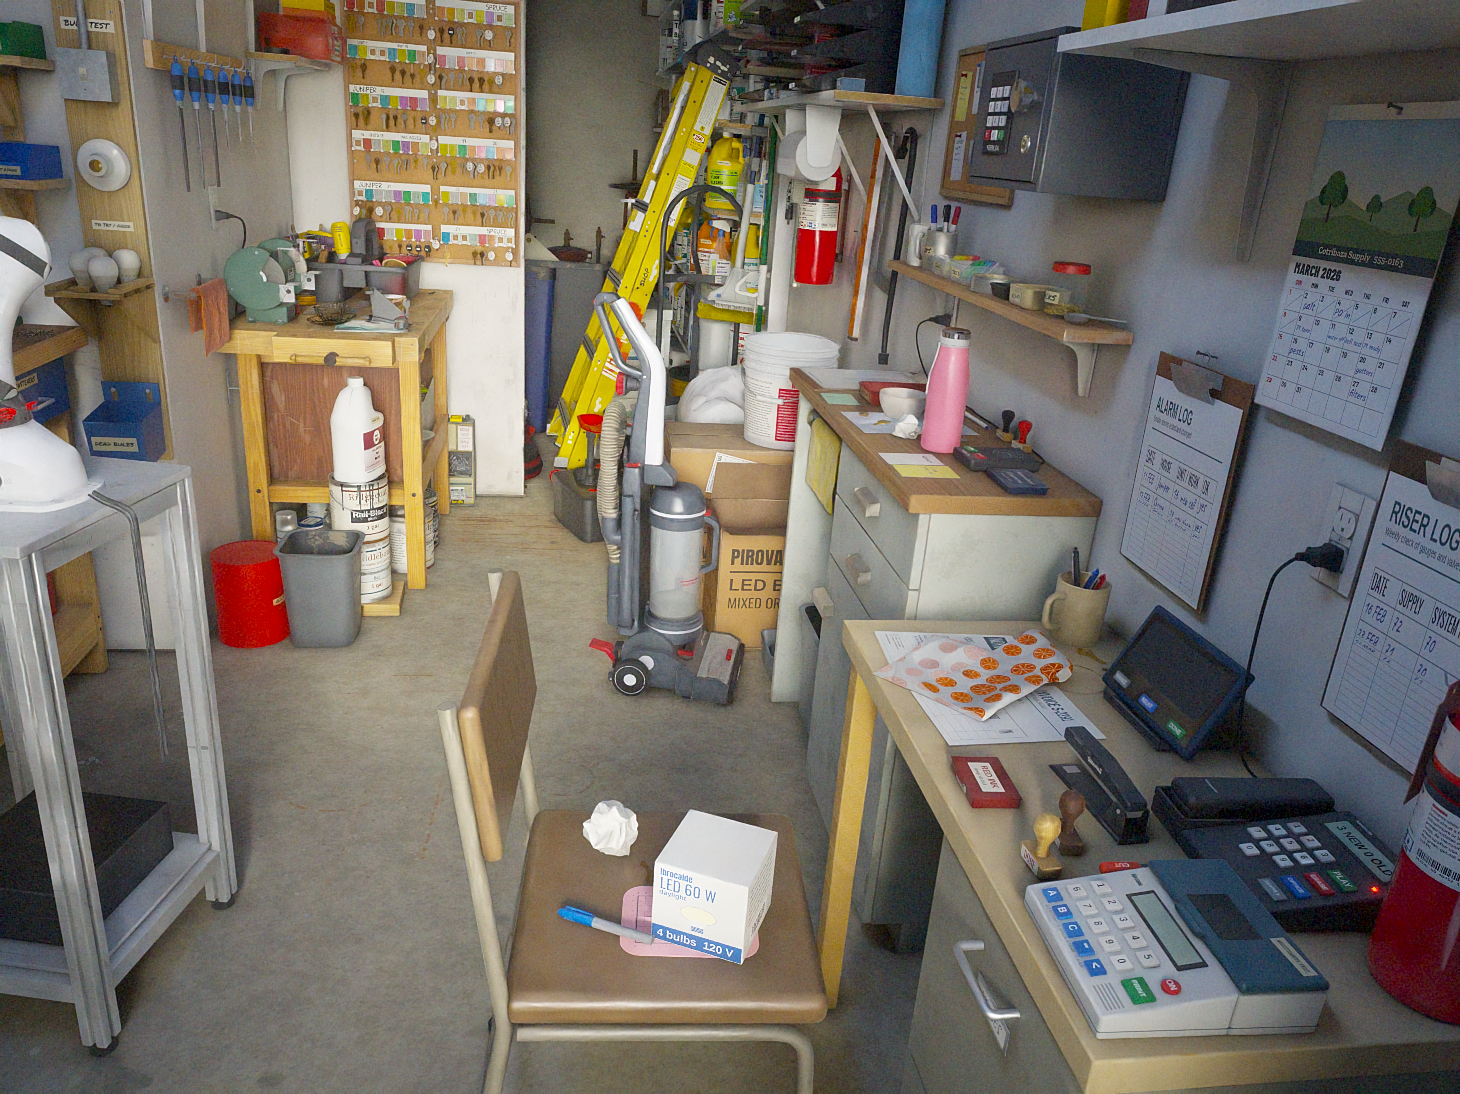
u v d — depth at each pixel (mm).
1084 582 1589
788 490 3311
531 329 5121
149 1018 1758
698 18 5399
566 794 2439
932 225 2319
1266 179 1346
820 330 3689
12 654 1431
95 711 2624
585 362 4836
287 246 3248
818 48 2553
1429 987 931
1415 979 938
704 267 4791
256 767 2450
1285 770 1295
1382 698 1123
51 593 2632
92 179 2454
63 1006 1768
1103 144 1534
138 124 2465
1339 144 1197
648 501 2903
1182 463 1490
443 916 2034
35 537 1410
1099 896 1013
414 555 3405
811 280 3380
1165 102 1525
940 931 1250
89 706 2643
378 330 3127
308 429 3300
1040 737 1353
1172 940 950
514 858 2211
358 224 3559
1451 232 1065
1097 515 1747
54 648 1460
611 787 2478
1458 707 936
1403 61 1130
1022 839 1148
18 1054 1674
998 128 1670
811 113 2854
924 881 1978
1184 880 1013
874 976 1968
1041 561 1769
